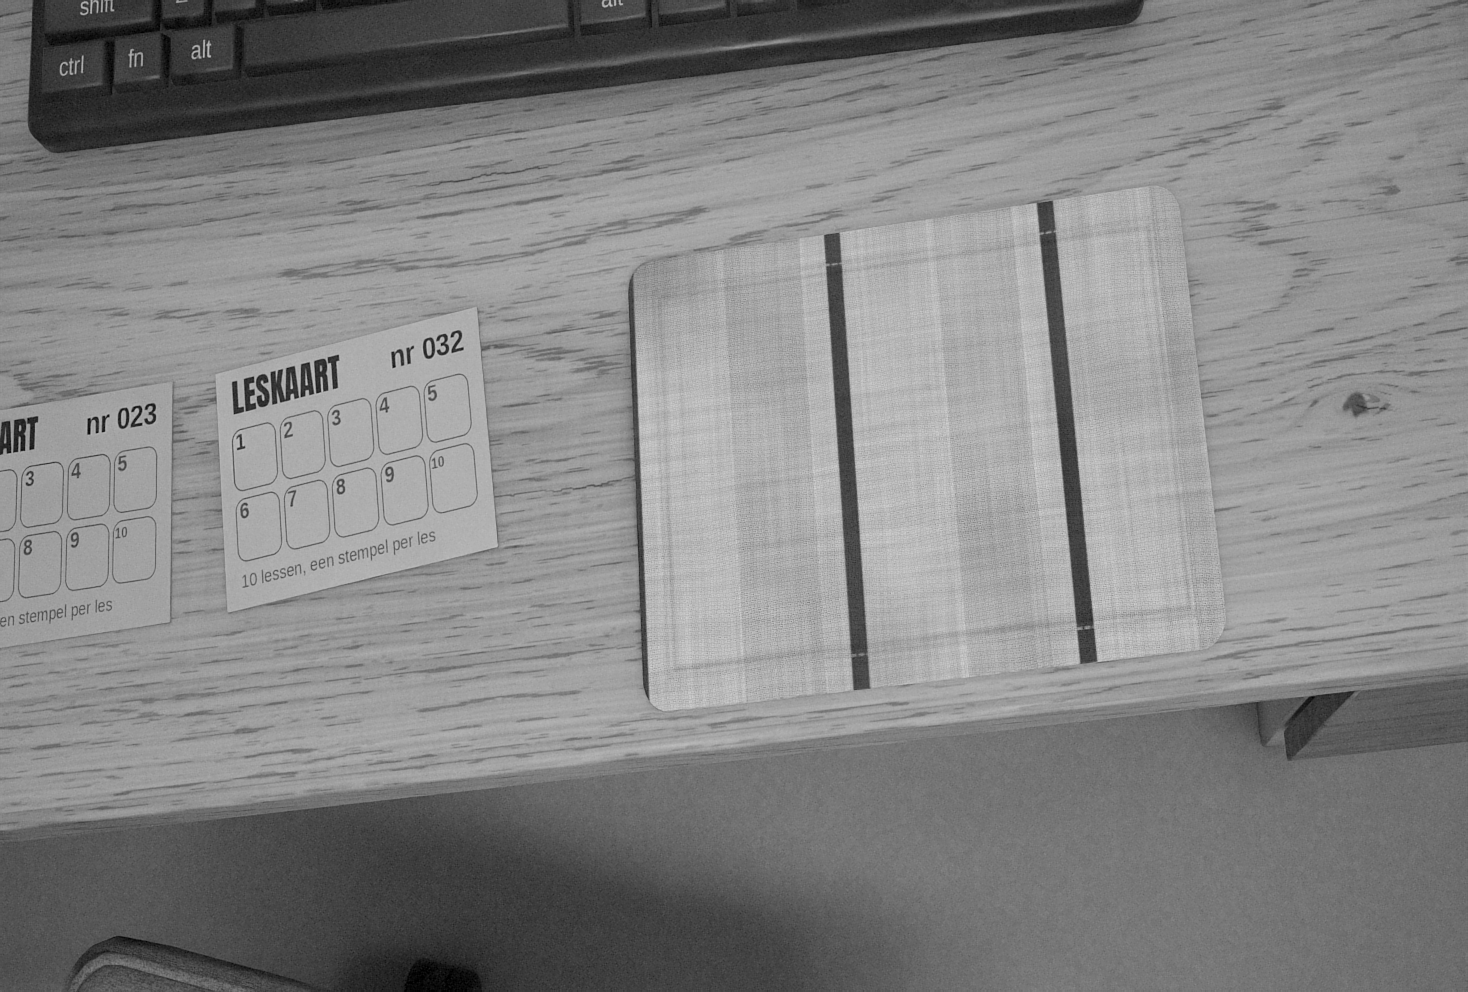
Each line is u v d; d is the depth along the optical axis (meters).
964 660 0.564
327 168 0.639
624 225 0.617
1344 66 0.590
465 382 0.612
